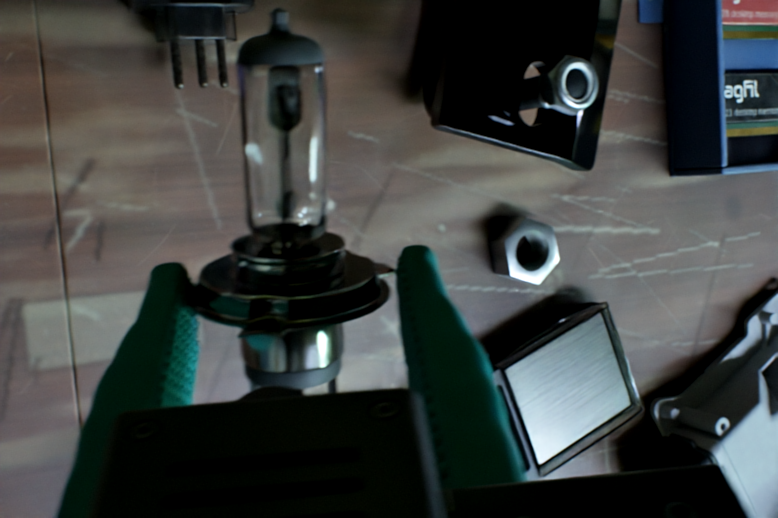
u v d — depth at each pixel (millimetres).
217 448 84
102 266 367
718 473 110
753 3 504
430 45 420
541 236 444
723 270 520
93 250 365
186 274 180
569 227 470
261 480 80
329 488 79
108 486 80
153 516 77
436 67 417
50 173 356
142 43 369
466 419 138
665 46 490
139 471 82
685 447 480
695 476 109
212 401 390
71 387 364
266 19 391
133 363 152
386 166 421
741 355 518
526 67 336
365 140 415
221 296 172
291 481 80
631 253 489
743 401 488
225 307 172
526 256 459
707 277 515
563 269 469
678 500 106
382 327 425
